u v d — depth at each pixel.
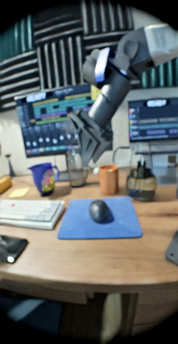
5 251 0.307
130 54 0.234
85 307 0.797
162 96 0.749
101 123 0.322
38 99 0.695
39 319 0.383
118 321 0.696
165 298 0.252
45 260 0.291
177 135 0.678
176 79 0.684
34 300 0.449
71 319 0.732
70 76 0.769
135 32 0.222
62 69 0.763
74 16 0.650
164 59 0.238
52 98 0.686
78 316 0.748
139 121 0.720
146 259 0.265
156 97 0.691
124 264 0.263
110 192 0.529
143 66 0.260
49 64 0.741
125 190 0.558
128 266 0.258
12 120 0.907
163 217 0.376
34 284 0.264
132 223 0.367
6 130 0.933
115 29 0.652
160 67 0.674
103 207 0.392
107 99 0.300
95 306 0.797
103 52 0.276
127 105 0.791
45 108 0.704
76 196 0.558
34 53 0.730
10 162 0.911
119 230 0.349
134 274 0.240
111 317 0.724
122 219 0.388
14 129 0.924
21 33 0.719
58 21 0.669
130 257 0.276
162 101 0.683
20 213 0.433
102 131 0.313
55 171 0.928
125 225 0.363
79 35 0.690
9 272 0.266
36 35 0.700
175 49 0.204
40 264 0.282
